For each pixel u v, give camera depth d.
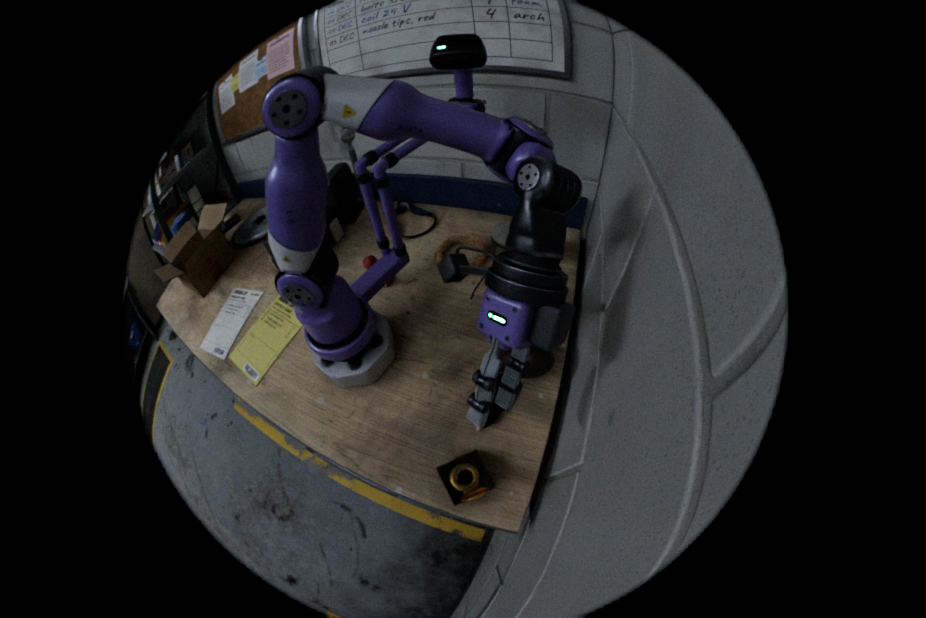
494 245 0.634
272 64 0.485
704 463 0.075
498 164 0.225
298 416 0.446
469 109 0.200
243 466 1.126
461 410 0.443
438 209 0.786
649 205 0.231
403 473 0.386
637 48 0.166
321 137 0.736
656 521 0.084
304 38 0.412
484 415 0.258
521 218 0.205
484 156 0.223
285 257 0.283
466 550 0.912
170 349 1.650
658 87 0.157
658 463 0.113
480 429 0.421
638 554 0.077
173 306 0.672
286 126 0.173
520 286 0.207
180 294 0.705
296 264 0.296
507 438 0.409
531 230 0.202
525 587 0.202
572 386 0.447
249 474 1.101
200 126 0.738
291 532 0.927
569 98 0.462
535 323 0.220
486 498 0.355
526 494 0.353
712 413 0.082
